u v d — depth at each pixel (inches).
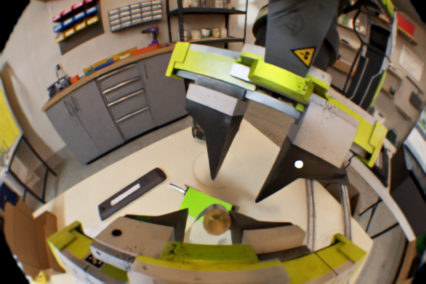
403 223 7.30
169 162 16.21
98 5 23.18
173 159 16.53
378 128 2.29
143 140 60.31
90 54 35.29
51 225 6.60
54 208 9.11
